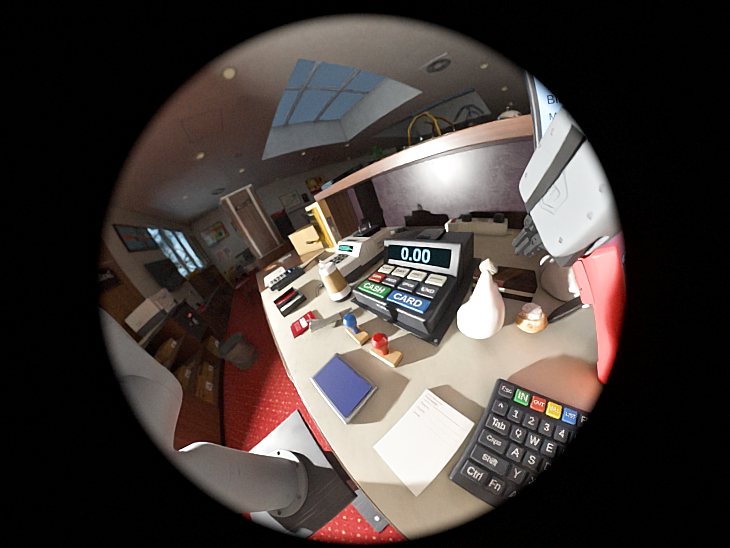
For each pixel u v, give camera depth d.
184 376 0.838
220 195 3.478
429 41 0.817
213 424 0.693
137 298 0.928
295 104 2.322
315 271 0.692
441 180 0.503
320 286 0.540
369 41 0.806
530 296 0.203
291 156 3.691
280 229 6.017
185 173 1.624
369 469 0.122
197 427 0.562
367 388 0.205
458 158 0.410
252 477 0.108
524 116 0.139
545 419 0.082
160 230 2.070
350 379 0.226
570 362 0.111
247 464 0.119
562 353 0.125
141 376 0.081
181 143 1.052
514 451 0.075
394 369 0.227
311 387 0.244
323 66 1.564
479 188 0.423
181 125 0.828
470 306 0.191
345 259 0.501
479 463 0.085
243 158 2.436
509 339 0.184
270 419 0.823
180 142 1.026
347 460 0.136
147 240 1.461
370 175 0.485
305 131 3.403
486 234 0.439
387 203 0.759
